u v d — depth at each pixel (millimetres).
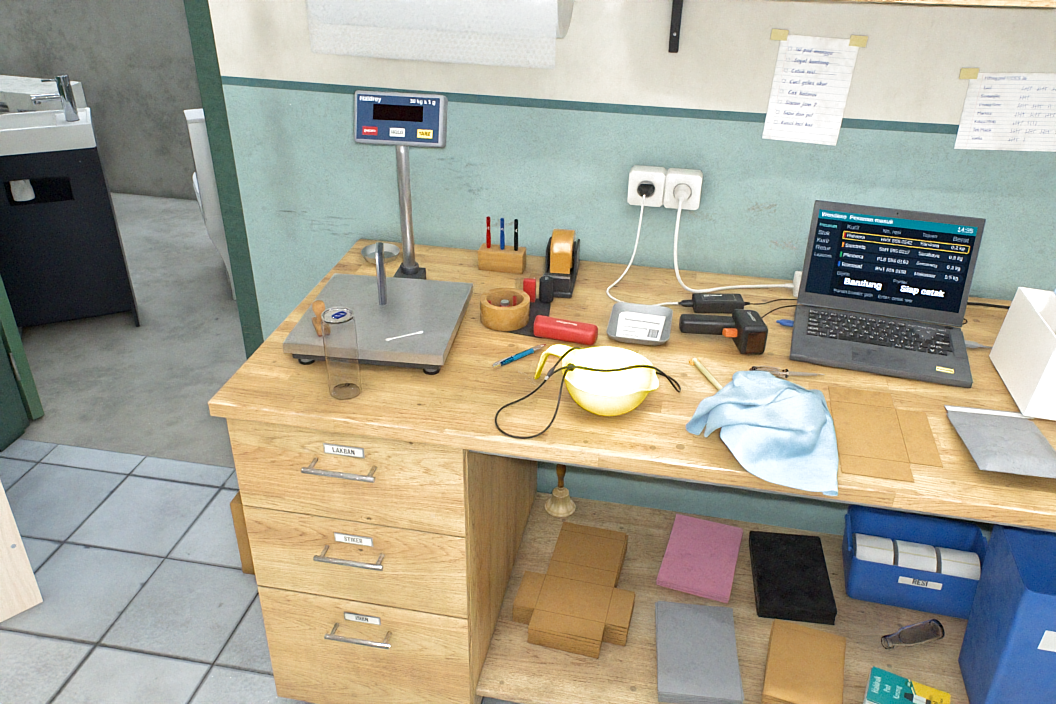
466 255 2134
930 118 1820
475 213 2119
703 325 1770
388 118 1768
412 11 1676
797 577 2138
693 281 2029
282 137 2121
